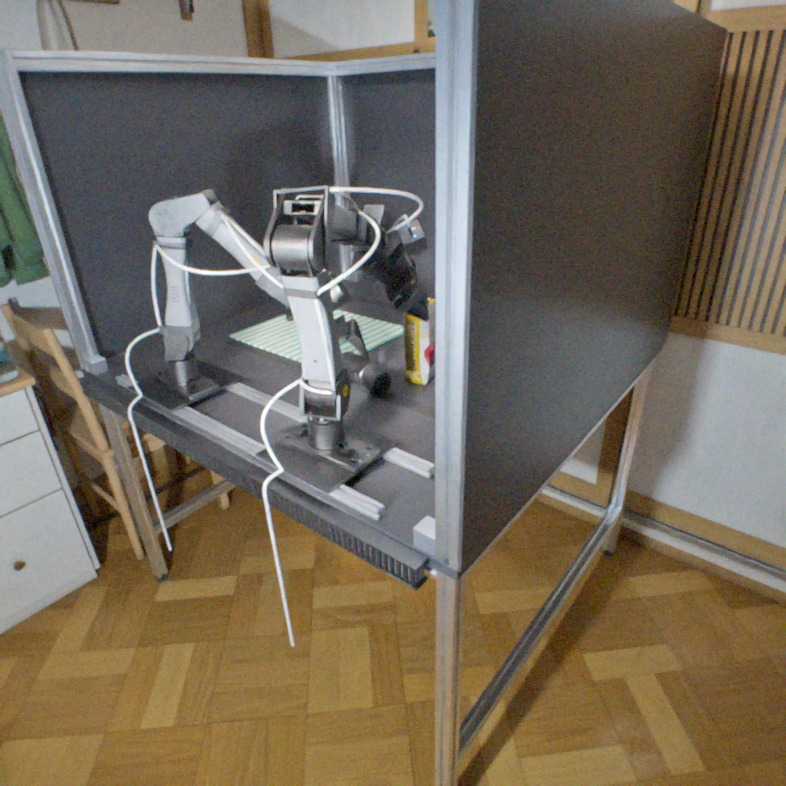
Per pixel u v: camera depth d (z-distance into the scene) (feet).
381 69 5.436
